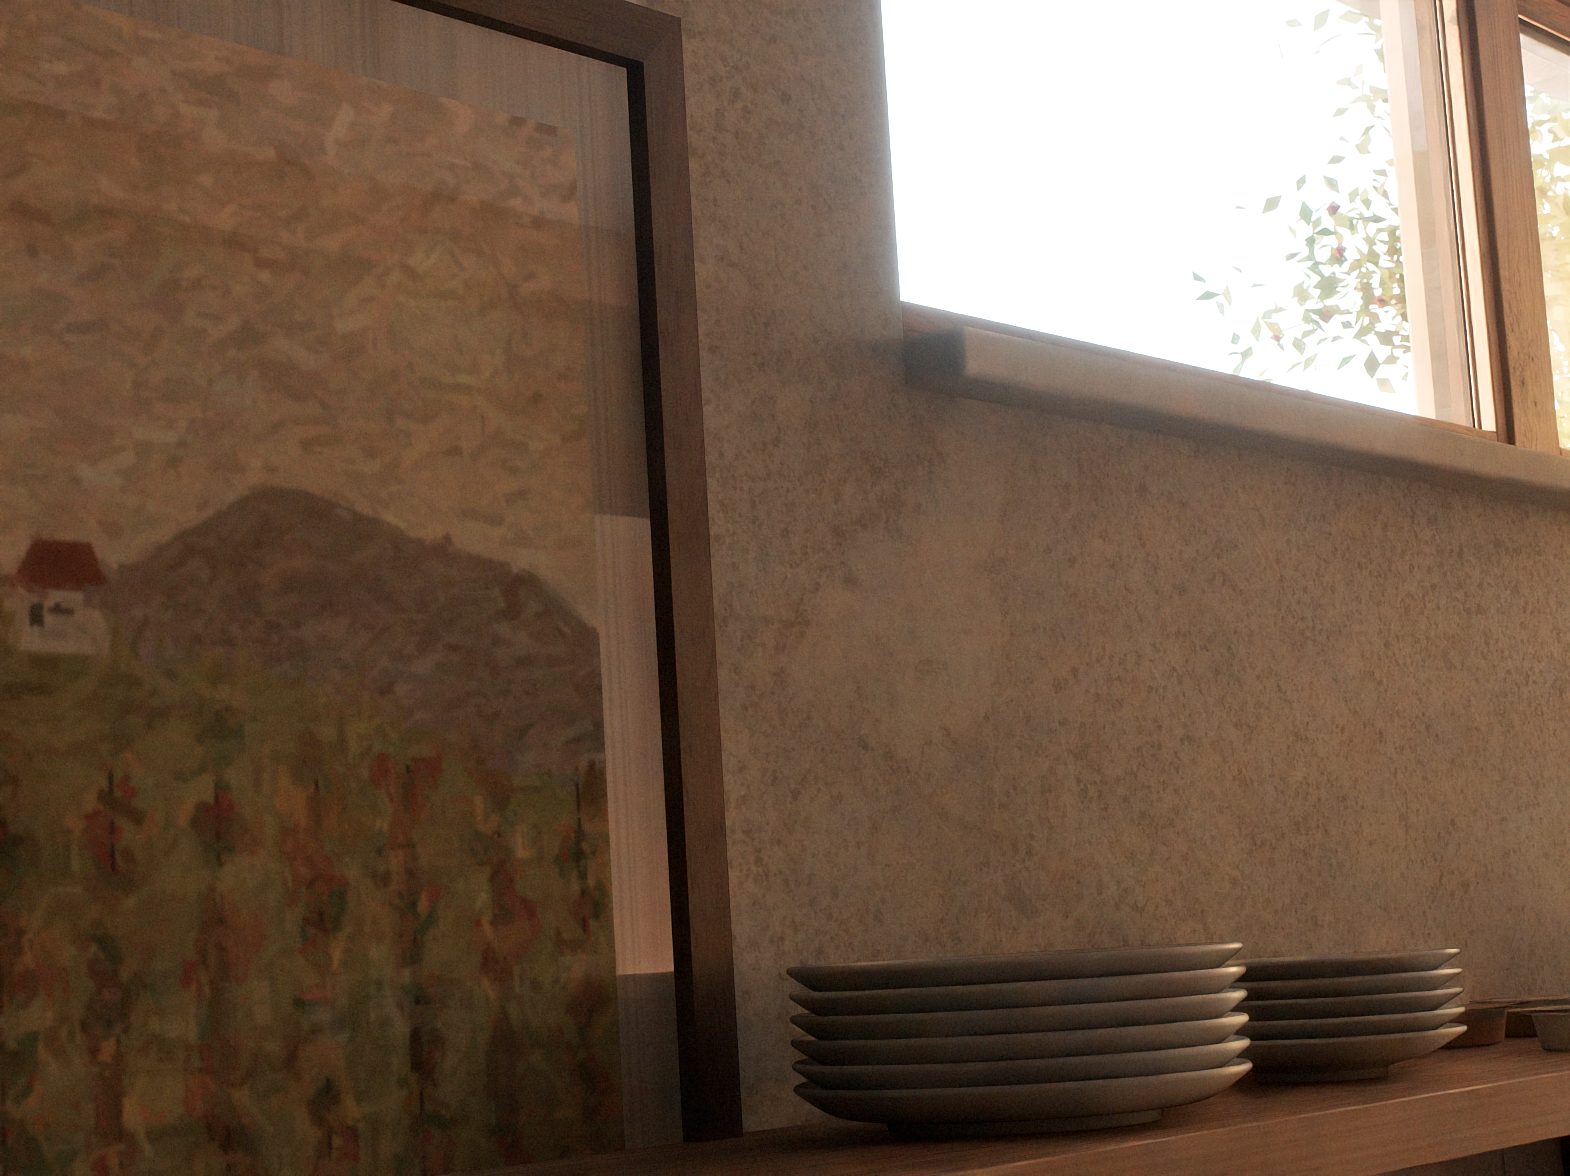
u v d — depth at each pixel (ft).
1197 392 4.167
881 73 3.830
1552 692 5.184
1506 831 4.970
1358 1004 3.570
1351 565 4.661
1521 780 5.041
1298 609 4.509
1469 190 5.997
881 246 3.779
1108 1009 2.951
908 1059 2.994
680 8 3.521
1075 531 4.048
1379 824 4.621
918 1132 3.090
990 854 3.791
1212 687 4.279
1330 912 4.463
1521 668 5.098
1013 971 2.956
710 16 3.565
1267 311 43.022
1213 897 4.205
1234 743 4.307
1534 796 5.072
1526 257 6.113
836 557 3.619
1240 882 4.268
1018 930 3.818
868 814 3.602
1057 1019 2.948
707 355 3.475
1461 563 4.969
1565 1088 3.568
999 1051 2.951
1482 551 5.038
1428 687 4.814
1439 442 4.749
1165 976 2.985
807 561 3.573
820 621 3.578
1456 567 4.952
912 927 3.641
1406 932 4.645
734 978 3.366
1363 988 3.584
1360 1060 3.602
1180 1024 2.989
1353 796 4.567
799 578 3.557
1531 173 6.221
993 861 3.794
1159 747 4.144
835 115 3.738
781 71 3.662
